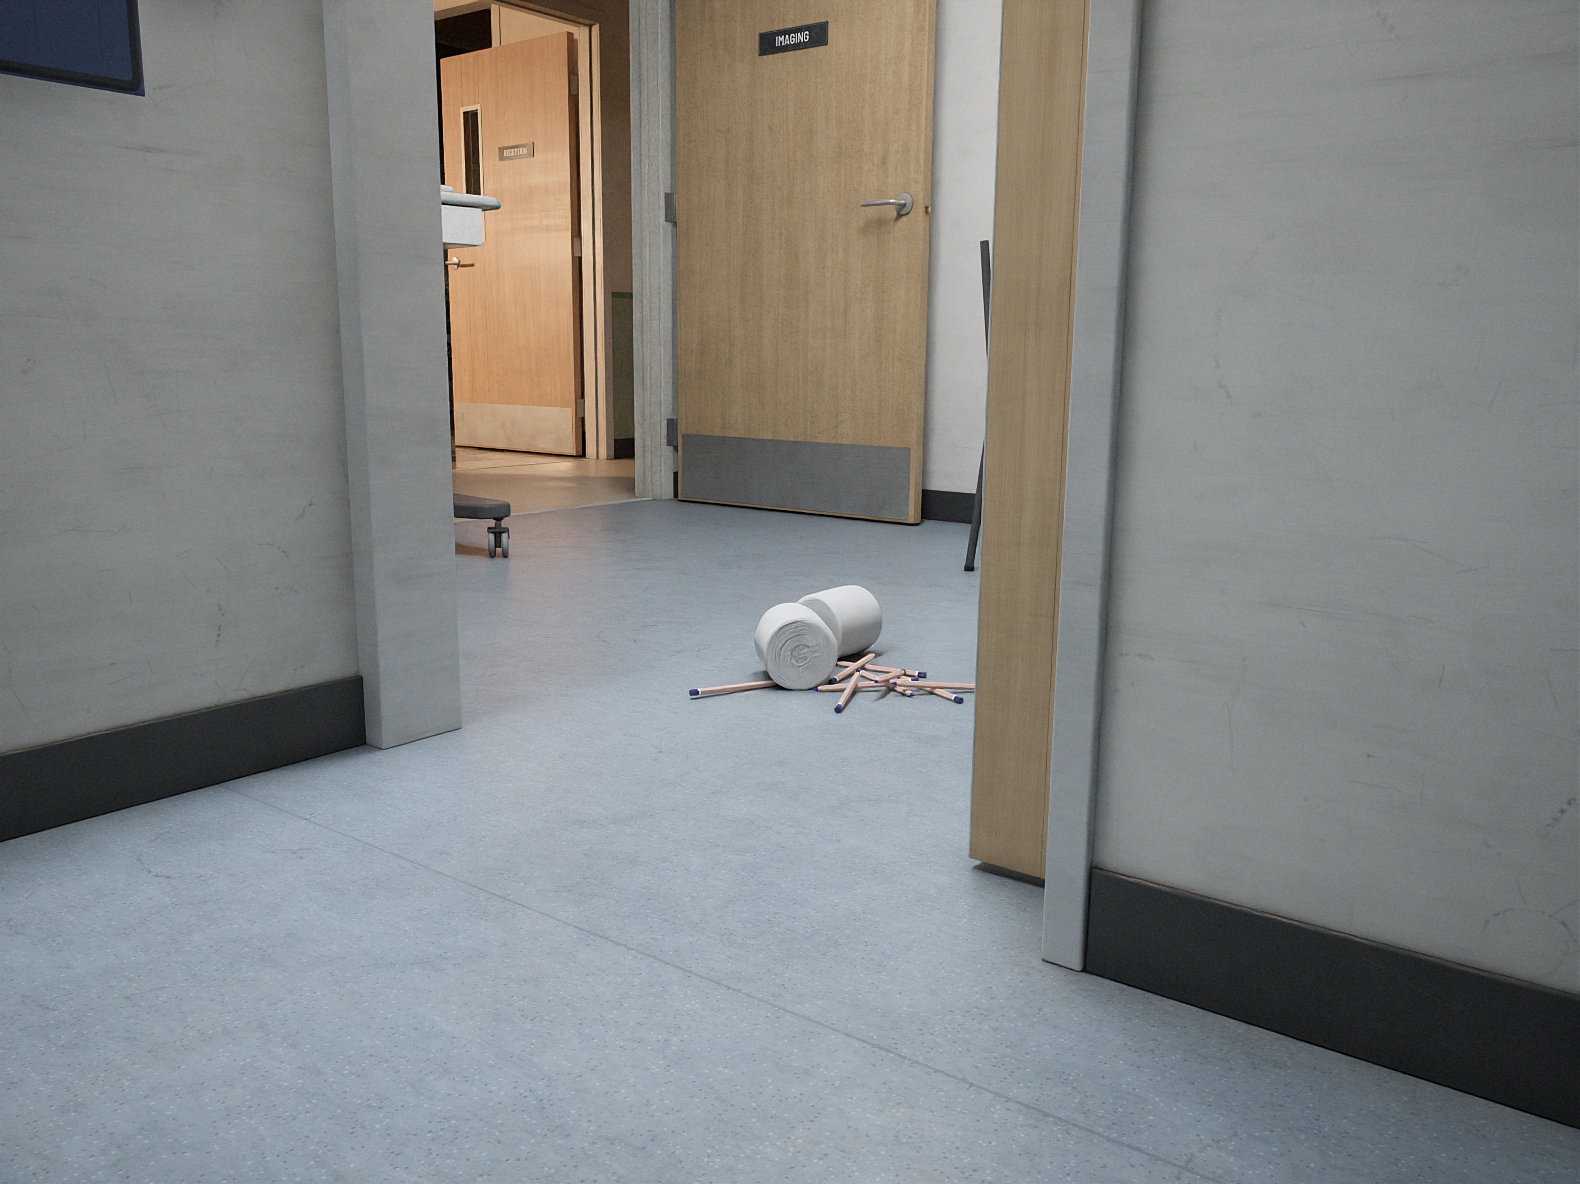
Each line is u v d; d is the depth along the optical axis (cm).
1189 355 103.0
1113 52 102.0
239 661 164.4
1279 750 103.2
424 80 169.9
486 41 1183.2
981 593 133.2
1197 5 98.7
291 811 154.1
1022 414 127.4
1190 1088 97.9
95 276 144.8
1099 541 108.7
